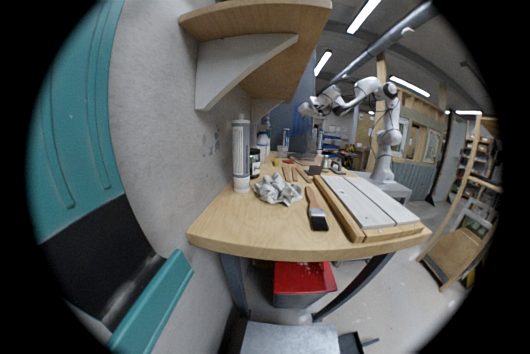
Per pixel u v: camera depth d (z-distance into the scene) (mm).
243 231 227
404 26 451
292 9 100
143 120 116
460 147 1078
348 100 4527
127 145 100
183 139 201
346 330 370
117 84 70
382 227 193
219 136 349
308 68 931
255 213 284
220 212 279
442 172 1357
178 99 170
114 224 59
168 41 109
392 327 265
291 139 1165
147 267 79
